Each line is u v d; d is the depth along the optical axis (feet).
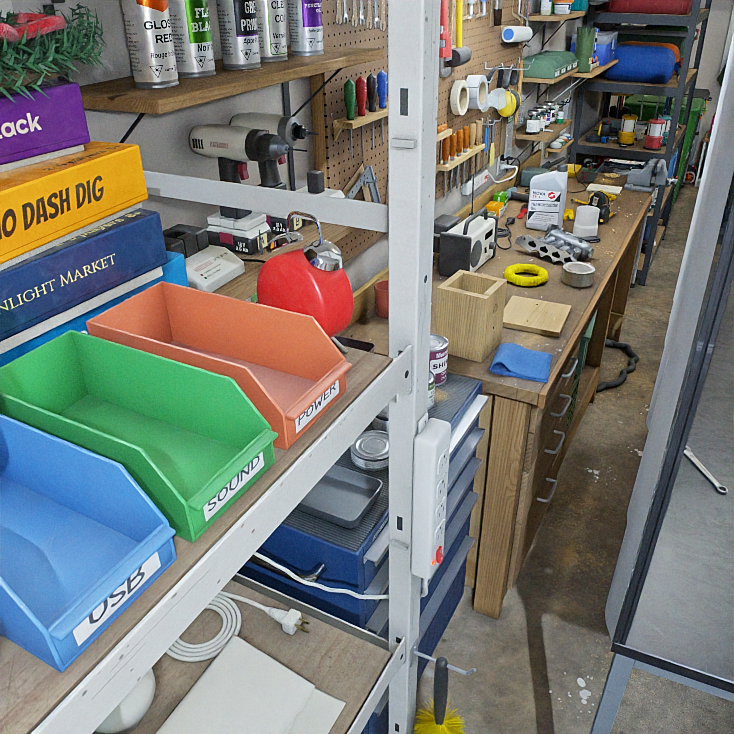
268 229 4.387
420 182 2.099
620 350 12.040
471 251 7.311
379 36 5.724
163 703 2.964
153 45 3.163
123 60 3.633
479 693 6.417
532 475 6.450
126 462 1.565
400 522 2.880
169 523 1.602
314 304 2.115
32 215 1.919
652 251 15.241
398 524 2.892
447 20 6.866
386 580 4.326
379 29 5.696
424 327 2.428
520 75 9.270
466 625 7.099
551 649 6.816
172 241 3.810
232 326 2.249
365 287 6.649
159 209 4.149
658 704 6.253
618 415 10.324
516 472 6.081
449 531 5.689
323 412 2.038
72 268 2.061
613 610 3.662
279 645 3.222
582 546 8.025
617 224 8.937
